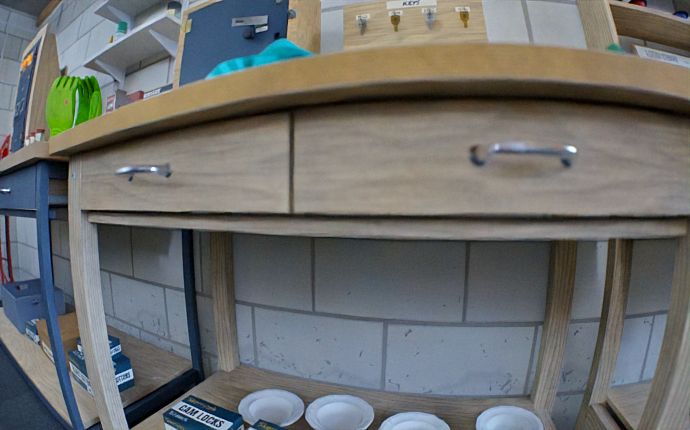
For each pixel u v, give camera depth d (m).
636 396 0.548
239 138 0.363
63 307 1.200
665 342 0.228
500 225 0.294
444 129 0.292
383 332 0.878
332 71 0.284
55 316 0.543
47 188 0.541
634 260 0.634
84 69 1.399
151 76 1.173
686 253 0.211
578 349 0.691
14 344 0.831
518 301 0.756
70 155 0.510
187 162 0.390
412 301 0.850
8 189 0.622
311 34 0.750
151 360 1.046
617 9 0.502
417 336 0.846
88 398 0.702
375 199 0.314
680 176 0.202
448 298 0.819
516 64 0.231
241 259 1.021
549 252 0.729
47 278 0.533
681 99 0.172
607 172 0.237
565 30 0.686
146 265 1.184
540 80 0.226
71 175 0.507
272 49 0.354
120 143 0.443
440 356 0.825
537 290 0.739
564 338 0.668
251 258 1.008
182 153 0.393
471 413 0.713
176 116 0.349
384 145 0.310
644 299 0.617
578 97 0.243
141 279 1.200
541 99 0.268
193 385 1.121
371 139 0.314
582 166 0.247
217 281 0.997
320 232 0.354
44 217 0.534
